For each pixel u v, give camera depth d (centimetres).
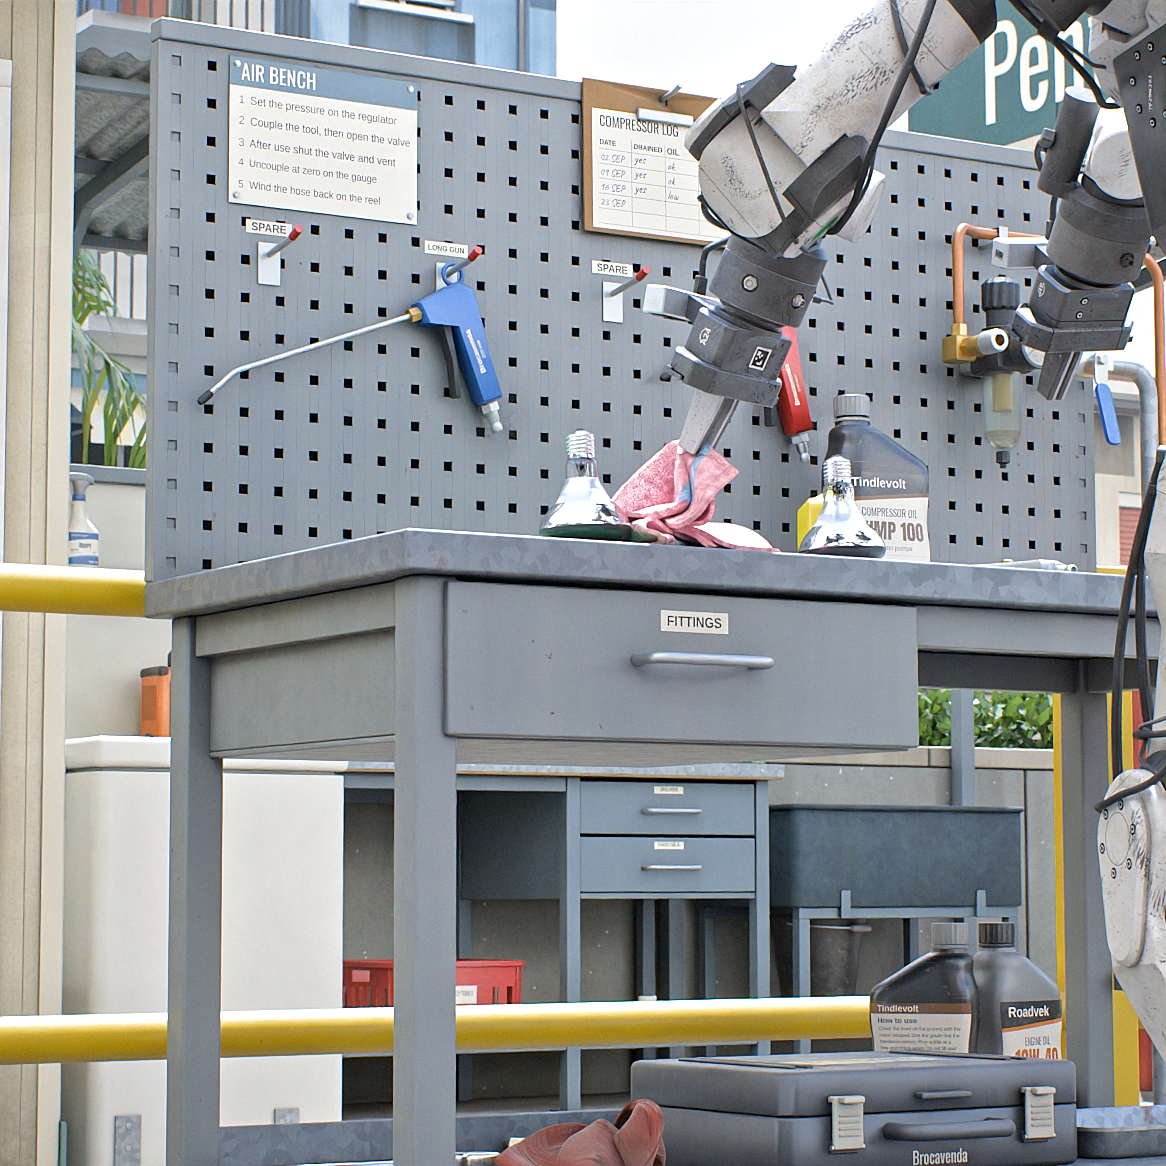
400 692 263.6
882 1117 291.2
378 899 854.3
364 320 318.4
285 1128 304.2
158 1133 579.3
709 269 341.0
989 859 894.8
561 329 330.5
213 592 291.7
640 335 335.8
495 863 845.2
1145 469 363.6
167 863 584.8
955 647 292.3
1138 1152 311.4
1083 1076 354.6
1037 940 971.6
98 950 576.9
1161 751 256.1
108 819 579.5
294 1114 593.3
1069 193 285.5
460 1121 314.2
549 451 328.4
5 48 572.3
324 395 315.3
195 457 307.3
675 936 894.2
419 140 323.5
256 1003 591.8
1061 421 365.0
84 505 806.9
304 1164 304.9
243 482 309.8
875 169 354.0
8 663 562.5
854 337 350.4
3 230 565.9
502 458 325.4
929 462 354.4
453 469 322.3
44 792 563.5
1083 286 288.0
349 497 317.9
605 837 820.4
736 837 856.8
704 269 287.3
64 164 575.9
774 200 248.1
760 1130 288.0
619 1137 280.3
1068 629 299.4
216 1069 298.8
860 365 350.5
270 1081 591.9
